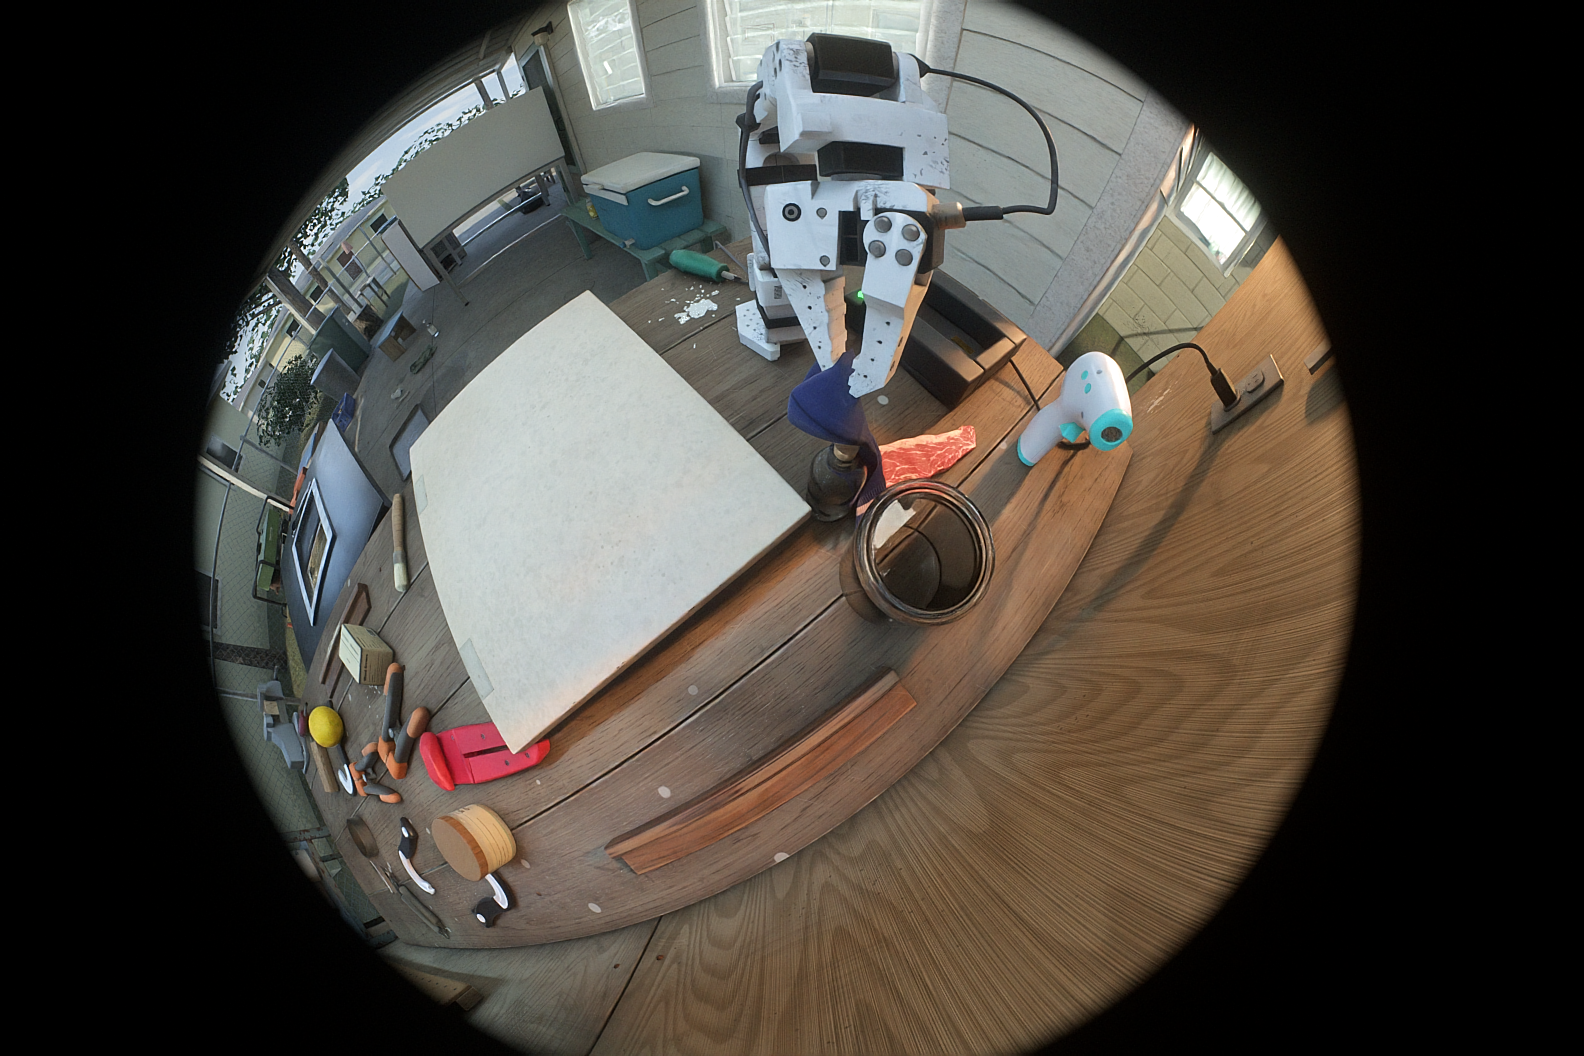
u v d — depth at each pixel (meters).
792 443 0.326
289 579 0.440
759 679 0.271
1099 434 0.185
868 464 0.281
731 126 0.678
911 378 0.349
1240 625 0.064
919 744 0.251
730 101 0.563
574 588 0.228
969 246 0.593
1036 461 0.310
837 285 0.134
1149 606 0.153
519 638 0.217
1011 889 0.078
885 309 0.117
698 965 0.114
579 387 0.278
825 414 0.158
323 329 1.058
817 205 0.094
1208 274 0.587
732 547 0.235
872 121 0.062
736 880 0.215
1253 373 0.088
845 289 0.393
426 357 1.618
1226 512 0.109
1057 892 0.058
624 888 0.206
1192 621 0.104
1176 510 0.177
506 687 0.206
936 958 0.063
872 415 0.335
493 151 0.863
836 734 0.248
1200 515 0.140
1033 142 0.253
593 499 0.246
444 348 1.658
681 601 0.225
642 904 0.200
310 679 0.227
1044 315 0.569
